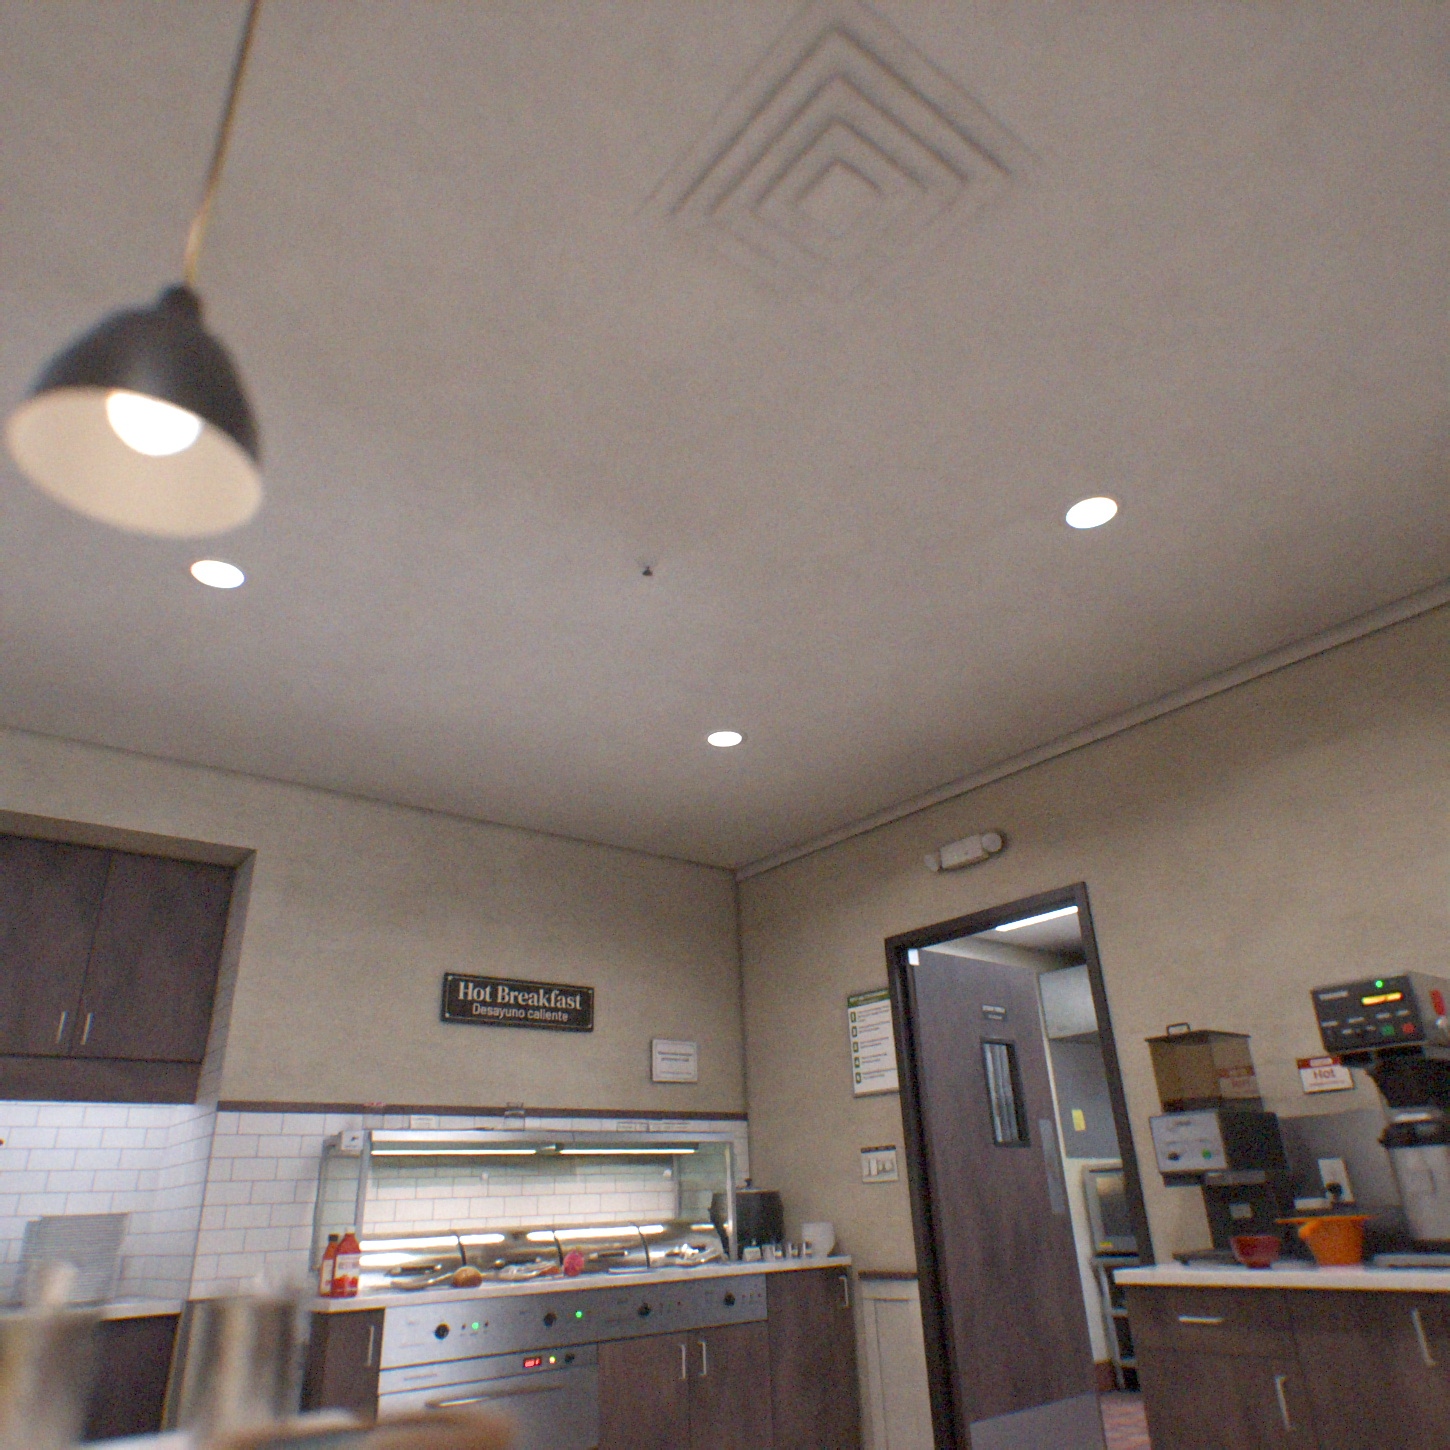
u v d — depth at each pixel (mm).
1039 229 2035
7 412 2364
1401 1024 2650
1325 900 3362
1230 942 3567
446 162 1853
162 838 4027
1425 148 1911
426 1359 3308
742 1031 5403
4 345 2187
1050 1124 4966
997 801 4481
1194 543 3048
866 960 4857
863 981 4840
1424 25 1707
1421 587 3330
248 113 1757
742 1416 3917
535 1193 4416
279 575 2996
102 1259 3546
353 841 4451
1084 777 4172
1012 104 1800
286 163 1842
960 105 1792
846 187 1925
